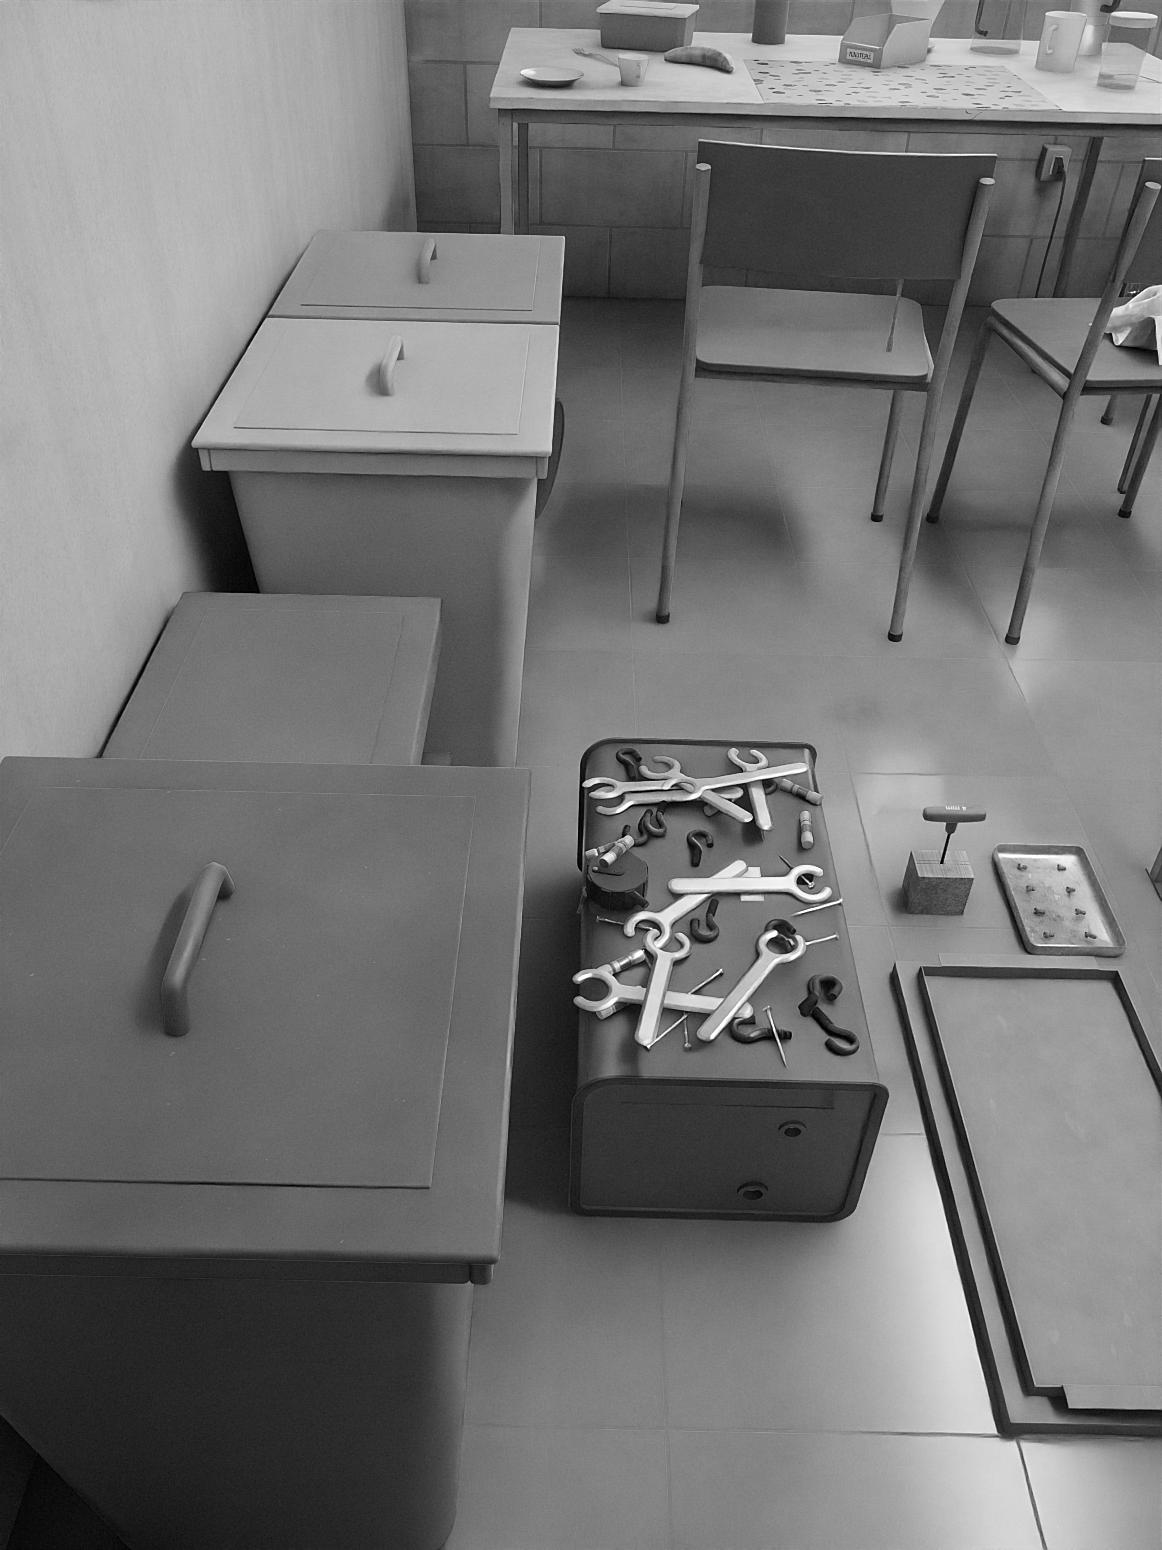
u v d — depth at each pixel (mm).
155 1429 861
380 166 2871
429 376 1562
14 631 1053
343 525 1494
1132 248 1804
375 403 1493
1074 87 2388
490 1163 689
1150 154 3382
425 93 3307
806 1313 1255
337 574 1542
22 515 1063
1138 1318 1233
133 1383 805
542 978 1594
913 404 3069
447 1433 901
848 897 1720
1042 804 1884
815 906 1371
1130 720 2057
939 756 1971
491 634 1602
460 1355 832
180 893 844
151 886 849
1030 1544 1095
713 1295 1268
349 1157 688
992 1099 1434
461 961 804
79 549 1186
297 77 2031
